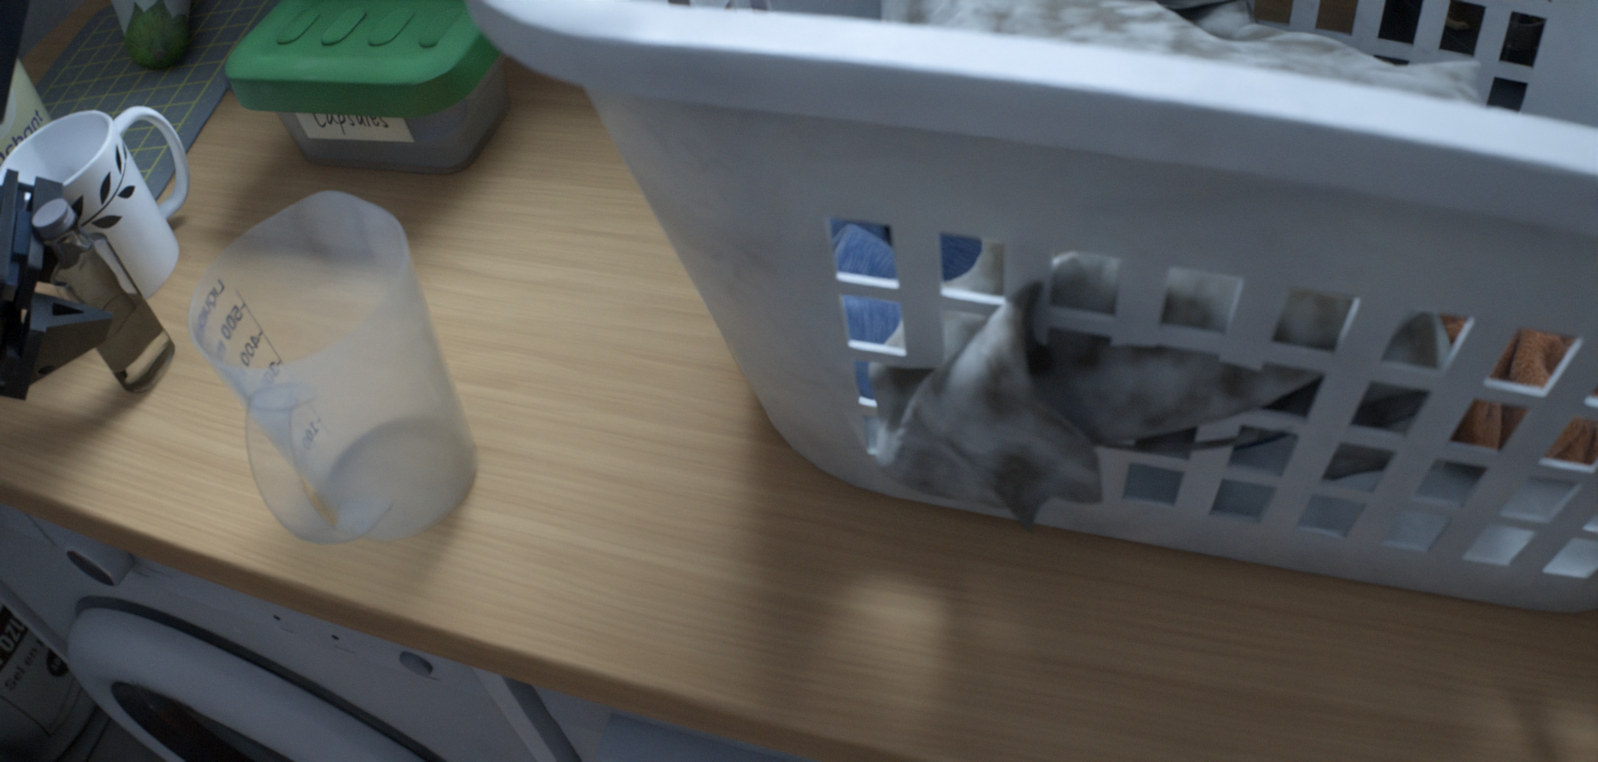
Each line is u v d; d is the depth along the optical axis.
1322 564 0.450
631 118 0.346
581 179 0.665
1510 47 0.572
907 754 0.430
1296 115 0.248
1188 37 0.418
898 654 0.456
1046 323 0.365
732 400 0.548
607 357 0.572
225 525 0.521
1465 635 0.436
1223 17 0.504
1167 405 0.368
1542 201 0.240
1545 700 0.412
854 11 0.619
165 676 0.741
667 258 0.615
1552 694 0.413
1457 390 0.333
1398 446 0.367
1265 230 0.302
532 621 0.478
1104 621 0.458
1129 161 0.295
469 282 0.616
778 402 0.477
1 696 1.264
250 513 0.525
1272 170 0.258
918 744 0.431
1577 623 0.432
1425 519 0.469
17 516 0.709
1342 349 0.334
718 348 0.570
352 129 0.660
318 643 0.665
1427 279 0.298
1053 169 0.306
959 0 0.461
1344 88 0.253
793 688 0.450
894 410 0.417
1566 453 0.450
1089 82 0.260
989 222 0.332
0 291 0.467
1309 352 0.341
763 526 0.501
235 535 0.517
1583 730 0.401
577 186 0.661
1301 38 0.455
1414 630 0.440
